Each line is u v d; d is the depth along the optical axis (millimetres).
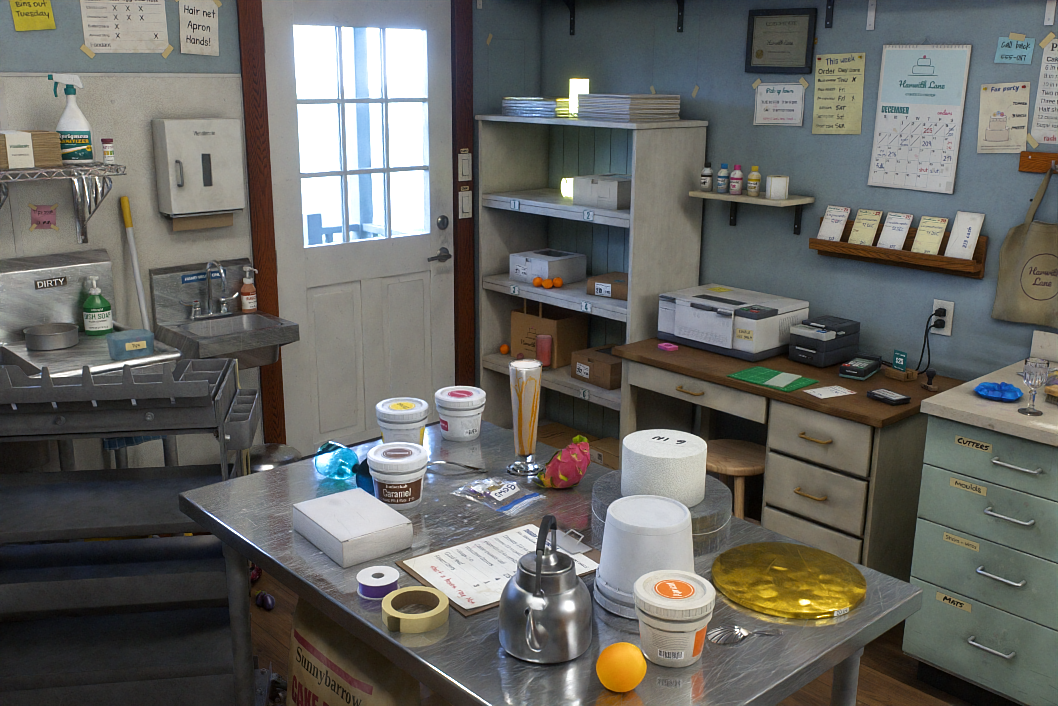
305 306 4090
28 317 3348
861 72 3515
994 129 3219
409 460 1990
